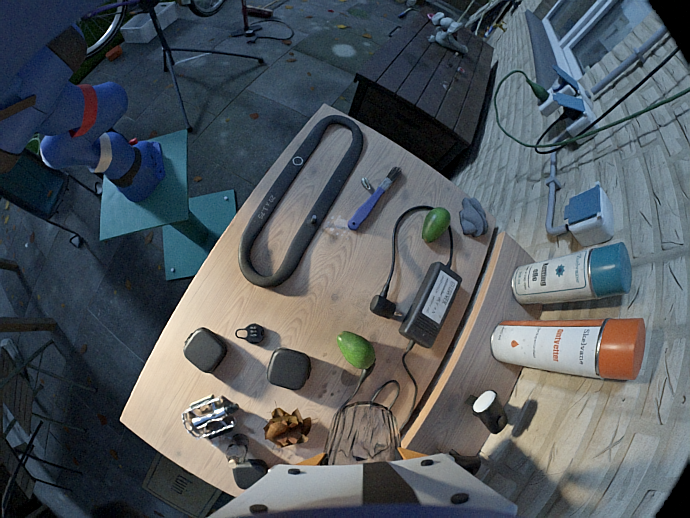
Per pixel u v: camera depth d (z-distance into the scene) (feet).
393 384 1.683
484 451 0.938
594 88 0.847
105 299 4.212
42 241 4.218
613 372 0.379
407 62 3.299
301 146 1.893
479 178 2.915
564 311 0.950
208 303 1.676
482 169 2.932
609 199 0.792
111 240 4.402
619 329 0.396
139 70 5.134
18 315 3.845
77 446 3.531
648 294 0.416
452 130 3.128
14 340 3.710
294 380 1.541
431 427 0.979
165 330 1.621
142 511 3.420
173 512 3.537
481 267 1.877
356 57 5.612
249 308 1.694
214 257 1.727
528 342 0.812
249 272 1.684
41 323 3.483
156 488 3.575
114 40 5.168
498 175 2.413
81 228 4.373
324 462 0.514
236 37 5.493
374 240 1.832
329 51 5.579
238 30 5.491
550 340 0.696
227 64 5.279
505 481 0.686
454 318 1.791
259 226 1.768
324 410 1.621
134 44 5.334
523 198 1.783
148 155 2.226
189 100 5.025
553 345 0.673
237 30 5.489
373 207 1.827
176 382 1.569
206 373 1.600
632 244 0.573
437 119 3.127
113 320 4.167
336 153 1.921
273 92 5.194
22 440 3.151
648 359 0.321
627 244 0.614
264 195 1.822
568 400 0.662
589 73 0.953
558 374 0.799
